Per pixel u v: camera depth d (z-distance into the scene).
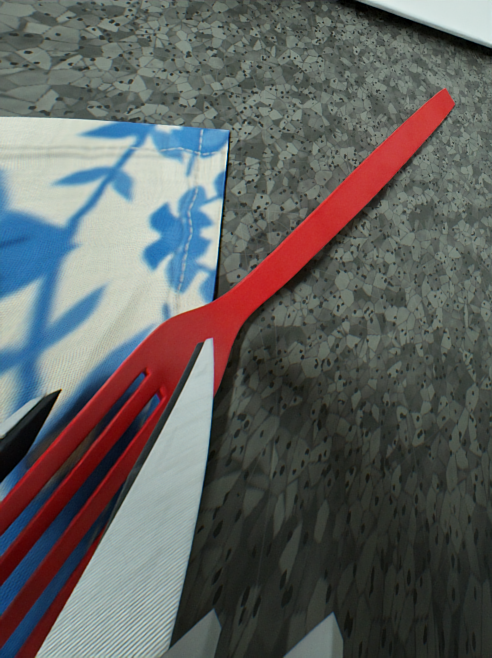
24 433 0.105
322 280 0.157
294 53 0.196
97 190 0.132
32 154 0.129
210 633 0.067
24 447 0.108
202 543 0.122
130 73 0.152
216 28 0.179
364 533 0.138
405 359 0.162
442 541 0.149
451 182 0.215
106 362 0.120
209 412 0.094
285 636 0.127
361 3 0.237
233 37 0.182
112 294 0.124
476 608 0.150
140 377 0.121
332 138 0.187
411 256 0.183
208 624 0.067
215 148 0.156
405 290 0.174
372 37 0.230
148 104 0.151
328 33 0.213
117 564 0.076
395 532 0.142
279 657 0.126
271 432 0.132
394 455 0.147
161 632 0.070
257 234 0.152
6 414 0.113
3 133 0.129
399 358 0.161
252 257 0.147
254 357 0.135
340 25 0.220
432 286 0.182
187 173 0.147
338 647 0.055
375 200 0.185
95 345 0.120
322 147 0.182
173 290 0.131
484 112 0.256
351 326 0.156
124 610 0.072
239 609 0.123
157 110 0.152
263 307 0.143
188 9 0.176
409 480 0.148
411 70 0.236
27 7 0.147
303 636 0.128
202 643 0.066
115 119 0.143
